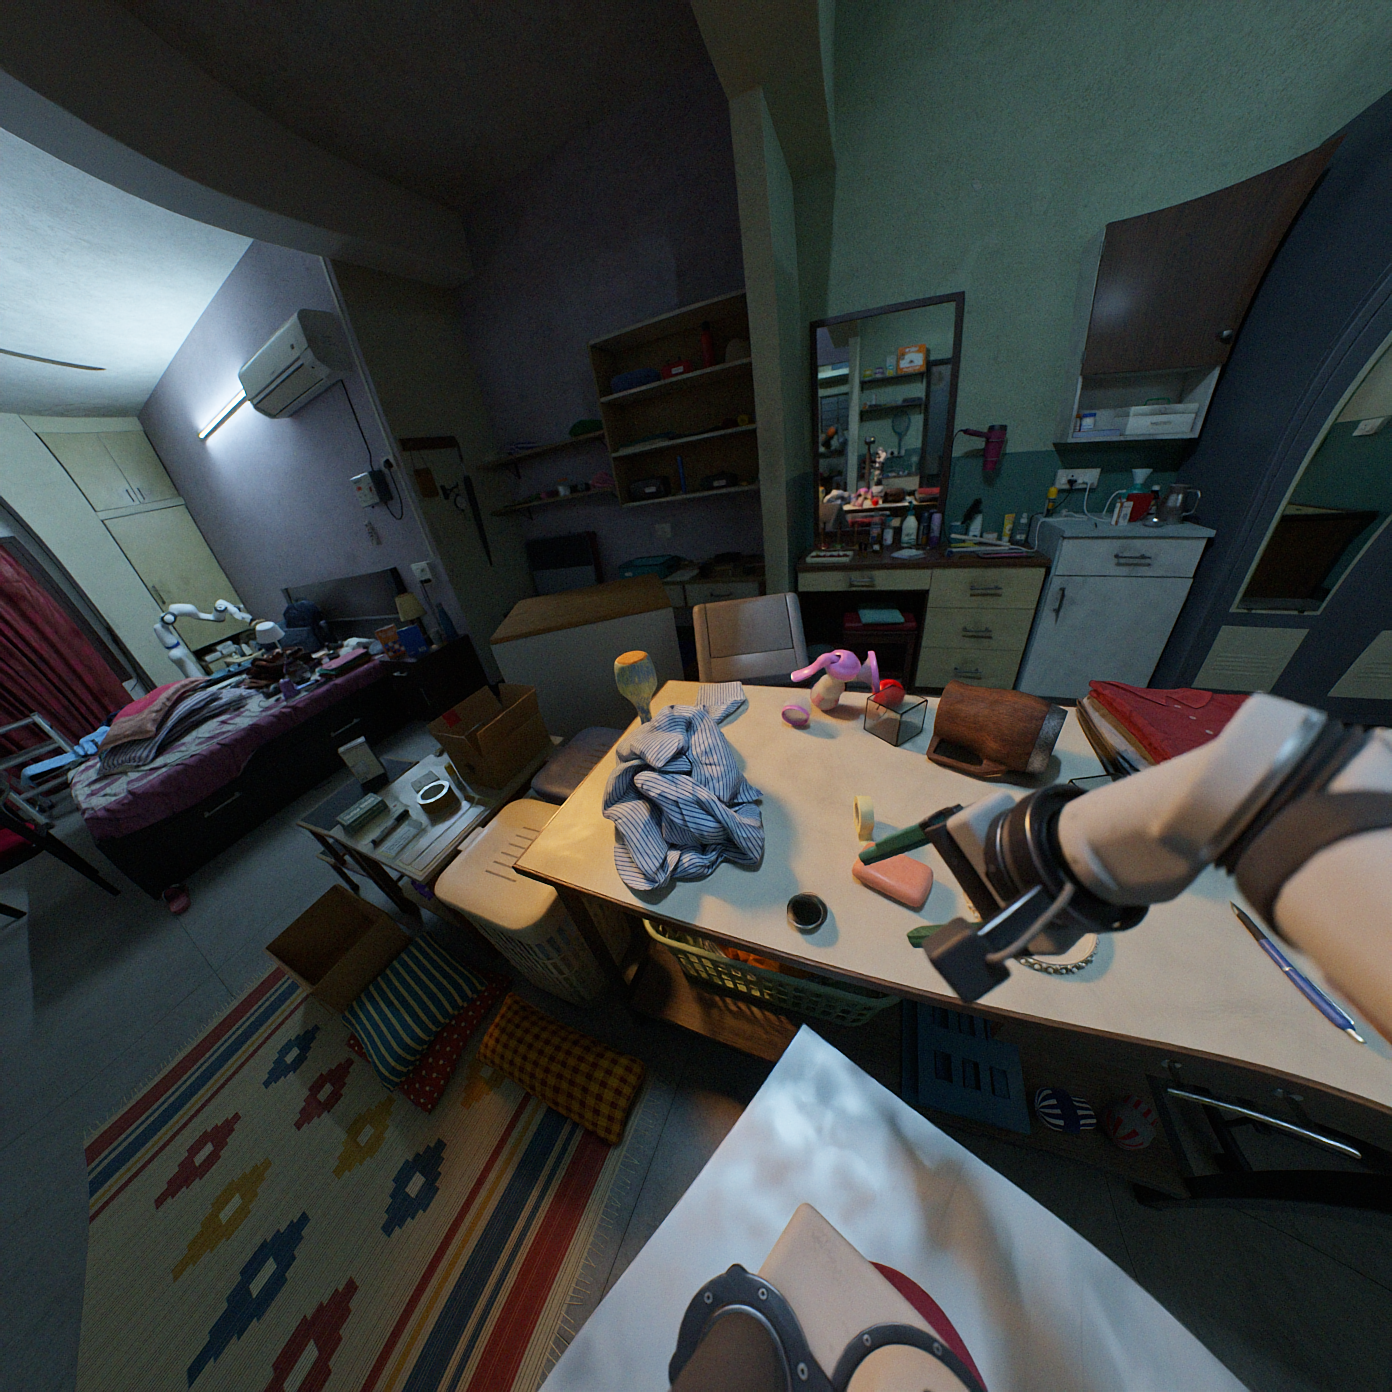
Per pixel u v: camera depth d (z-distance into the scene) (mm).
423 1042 918
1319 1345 476
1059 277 1326
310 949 1229
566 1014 1068
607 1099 783
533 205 1834
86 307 1786
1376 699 1215
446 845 1060
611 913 1263
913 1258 309
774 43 877
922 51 1134
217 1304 621
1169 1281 513
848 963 435
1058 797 184
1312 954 67
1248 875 84
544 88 1336
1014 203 1260
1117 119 1069
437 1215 713
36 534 2634
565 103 1420
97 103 950
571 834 674
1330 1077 263
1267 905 77
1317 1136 285
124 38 985
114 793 1582
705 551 2578
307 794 2224
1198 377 1255
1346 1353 473
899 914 471
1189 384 1301
